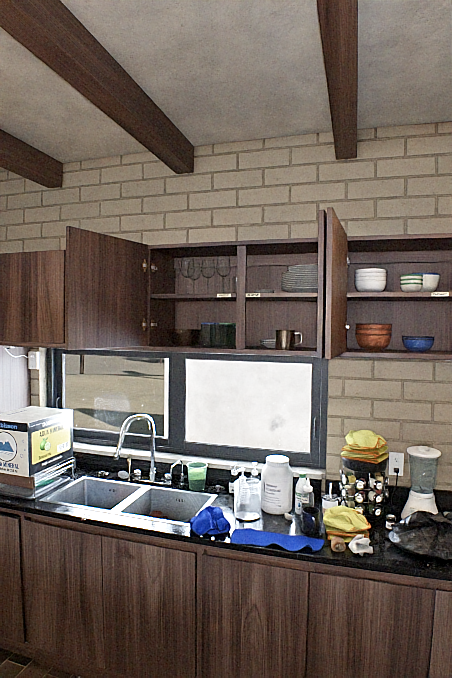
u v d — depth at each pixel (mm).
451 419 2097
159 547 1874
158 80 1771
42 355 2821
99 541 1962
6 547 2125
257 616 1752
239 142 2376
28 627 2102
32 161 2442
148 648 1904
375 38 1470
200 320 2448
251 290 2360
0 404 2563
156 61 1636
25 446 2137
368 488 2011
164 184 2513
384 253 2143
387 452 2188
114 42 1515
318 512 1869
